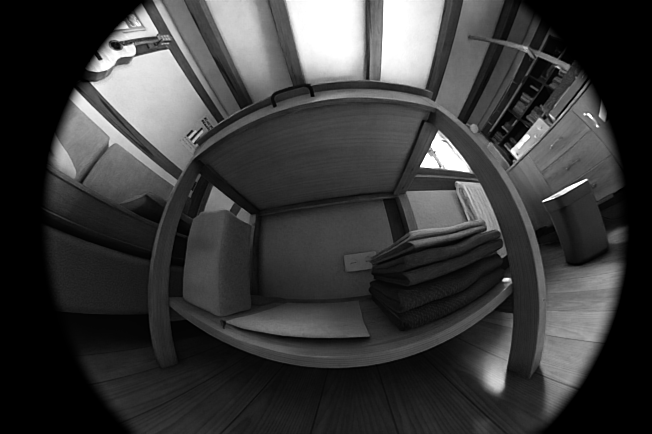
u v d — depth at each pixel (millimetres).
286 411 67
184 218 335
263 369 184
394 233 621
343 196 647
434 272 136
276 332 139
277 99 256
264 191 530
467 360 92
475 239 136
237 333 123
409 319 127
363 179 532
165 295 119
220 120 962
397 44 421
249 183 459
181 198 216
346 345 124
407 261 149
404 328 124
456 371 84
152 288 88
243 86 763
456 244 159
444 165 880
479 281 124
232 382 98
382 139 339
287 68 741
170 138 392
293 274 601
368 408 78
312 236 661
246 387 100
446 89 781
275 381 148
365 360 93
